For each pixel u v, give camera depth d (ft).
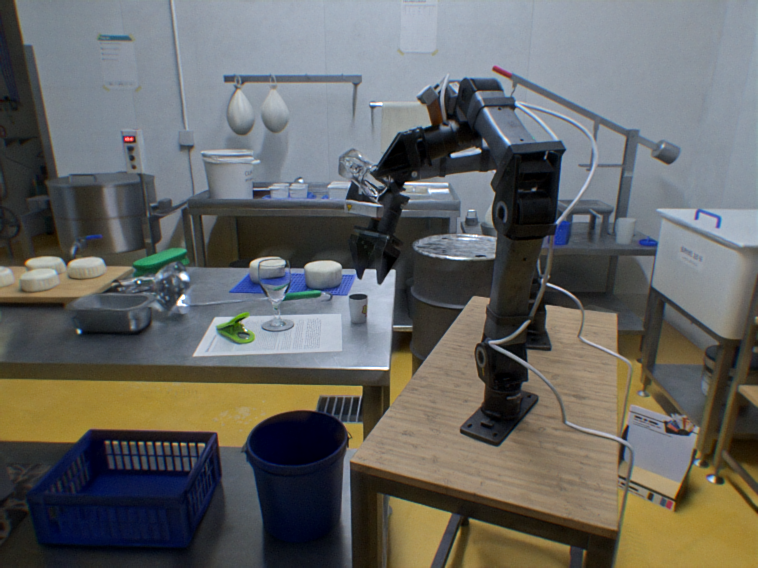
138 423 7.971
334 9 10.244
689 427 6.473
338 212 9.125
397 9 10.202
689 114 10.604
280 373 3.408
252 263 4.932
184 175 11.383
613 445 2.943
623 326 9.806
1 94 17.990
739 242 6.023
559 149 2.616
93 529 4.861
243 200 9.121
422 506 6.324
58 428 7.845
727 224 6.929
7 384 9.082
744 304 6.206
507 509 2.535
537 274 4.129
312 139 11.040
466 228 10.609
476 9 10.150
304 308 4.367
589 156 10.936
